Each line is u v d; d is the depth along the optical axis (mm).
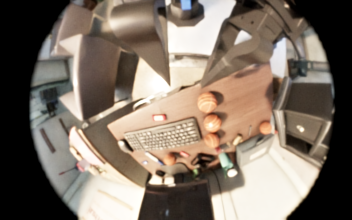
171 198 239
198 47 317
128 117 297
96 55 352
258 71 209
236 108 264
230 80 231
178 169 398
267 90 230
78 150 311
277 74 313
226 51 62
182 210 178
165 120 292
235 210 160
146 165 426
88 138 258
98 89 490
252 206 134
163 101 266
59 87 1007
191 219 135
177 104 268
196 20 259
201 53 327
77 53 209
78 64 247
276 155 246
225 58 51
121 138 349
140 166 520
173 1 176
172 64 754
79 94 324
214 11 235
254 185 222
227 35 51
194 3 178
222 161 311
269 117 271
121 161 396
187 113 278
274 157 261
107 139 374
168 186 301
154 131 289
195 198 214
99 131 341
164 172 427
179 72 917
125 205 274
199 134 309
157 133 296
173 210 184
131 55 844
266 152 273
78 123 1019
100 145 313
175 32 293
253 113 268
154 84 978
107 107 666
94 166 324
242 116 274
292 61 588
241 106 260
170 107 273
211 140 253
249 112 267
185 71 910
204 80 86
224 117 278
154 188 305
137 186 397
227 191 272
